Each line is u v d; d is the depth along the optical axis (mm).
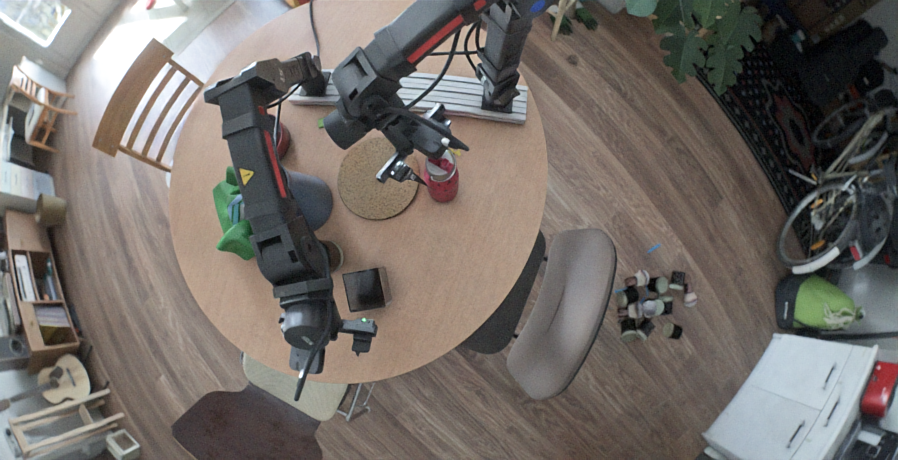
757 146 1534
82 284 1432
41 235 1266
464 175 758
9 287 756
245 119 347
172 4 1692
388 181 747
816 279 1171
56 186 1528
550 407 1384
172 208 752
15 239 939
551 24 1611
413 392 1397
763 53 1631
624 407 1376
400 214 749
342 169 751
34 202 1224
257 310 722
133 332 1405
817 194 1190
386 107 412
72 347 1186
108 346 1384
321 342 383
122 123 708
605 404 1381
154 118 1568
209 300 723
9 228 891
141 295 1435
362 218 748
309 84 701
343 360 710
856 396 531
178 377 1381
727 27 724
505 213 748
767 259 1455
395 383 1402
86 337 1383
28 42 930
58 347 1033
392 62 372
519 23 427
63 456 691
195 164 766
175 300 1436
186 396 1367
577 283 723
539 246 1027
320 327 385
